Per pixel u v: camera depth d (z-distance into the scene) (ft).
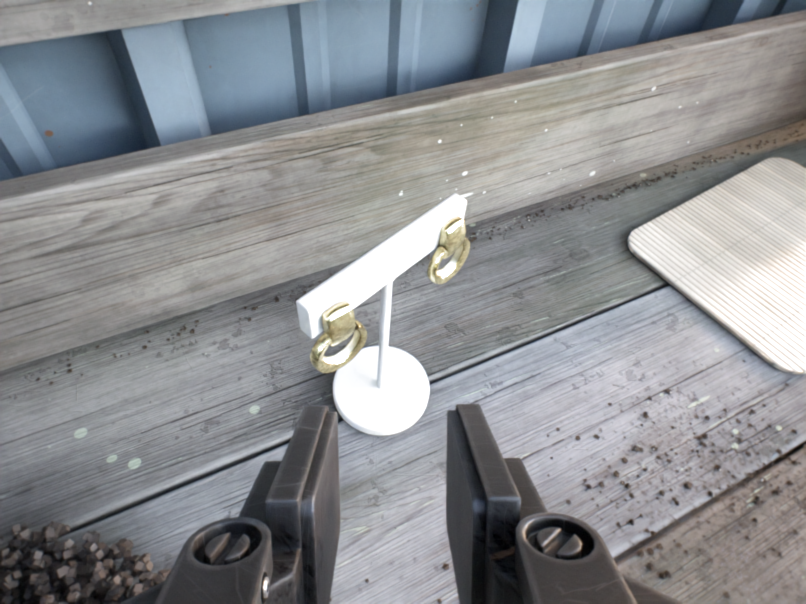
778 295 1.499
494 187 1.564
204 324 1.360
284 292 1.441
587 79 1.405
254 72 1.332
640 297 1.528
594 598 0.203
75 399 1.209
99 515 1.056
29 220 1.002
